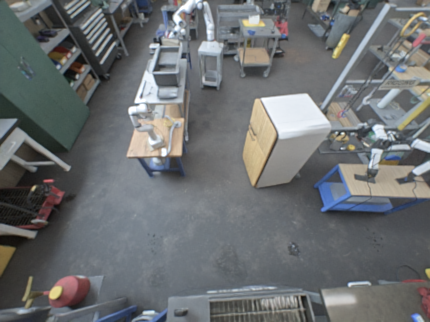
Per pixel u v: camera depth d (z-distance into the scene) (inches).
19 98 78.22
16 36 77.87
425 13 45.85
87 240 77.80
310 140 63.90
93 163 101.12
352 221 84.10
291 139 60.97
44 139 95.53
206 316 41.74
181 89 91.25
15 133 71.65
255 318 41.46
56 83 97.51
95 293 52.57
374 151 67.11
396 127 84.34
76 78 119.95
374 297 39.90
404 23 138.71
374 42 200.26
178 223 82.51
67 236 78.64
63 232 79.58
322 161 104.04
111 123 119.96
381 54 158.47
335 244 78.19
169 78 89.01
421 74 100.63
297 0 278.97
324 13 211.26
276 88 146.05
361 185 69.25
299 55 179.89
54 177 95.59
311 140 64.03
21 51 79.75
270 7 188.70
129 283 69.12
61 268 71.68
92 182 94.16
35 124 86.24
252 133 79.94
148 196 90.02
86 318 49.36
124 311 56.27
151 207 86.74
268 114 64.35
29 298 38.85
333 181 96.43
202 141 111.75
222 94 140.35
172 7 124.20
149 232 80.06
